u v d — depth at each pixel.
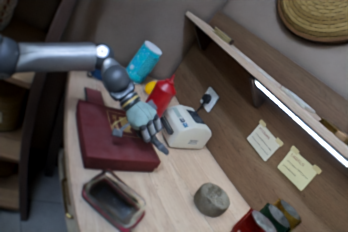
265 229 0.512
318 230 0.617
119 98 0.499
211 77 1.055
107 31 0.869
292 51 0.897
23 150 0.459
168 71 1.227
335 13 0.800
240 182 0.807
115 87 0.490
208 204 0.570
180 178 0.653
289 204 0.655
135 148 0.545
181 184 0.631
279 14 0.958
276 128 0.803
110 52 0.496
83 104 0.507
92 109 0.525
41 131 0.799
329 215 0.618
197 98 1.063
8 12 0.407
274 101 0.842
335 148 0.535
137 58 0.919
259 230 0.471
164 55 1.155
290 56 0.895
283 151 0.763
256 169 0.792
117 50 0.953
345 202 0.609
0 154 0.386
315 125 0.577
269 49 0.929
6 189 0.476
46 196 0.734
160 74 1.200
